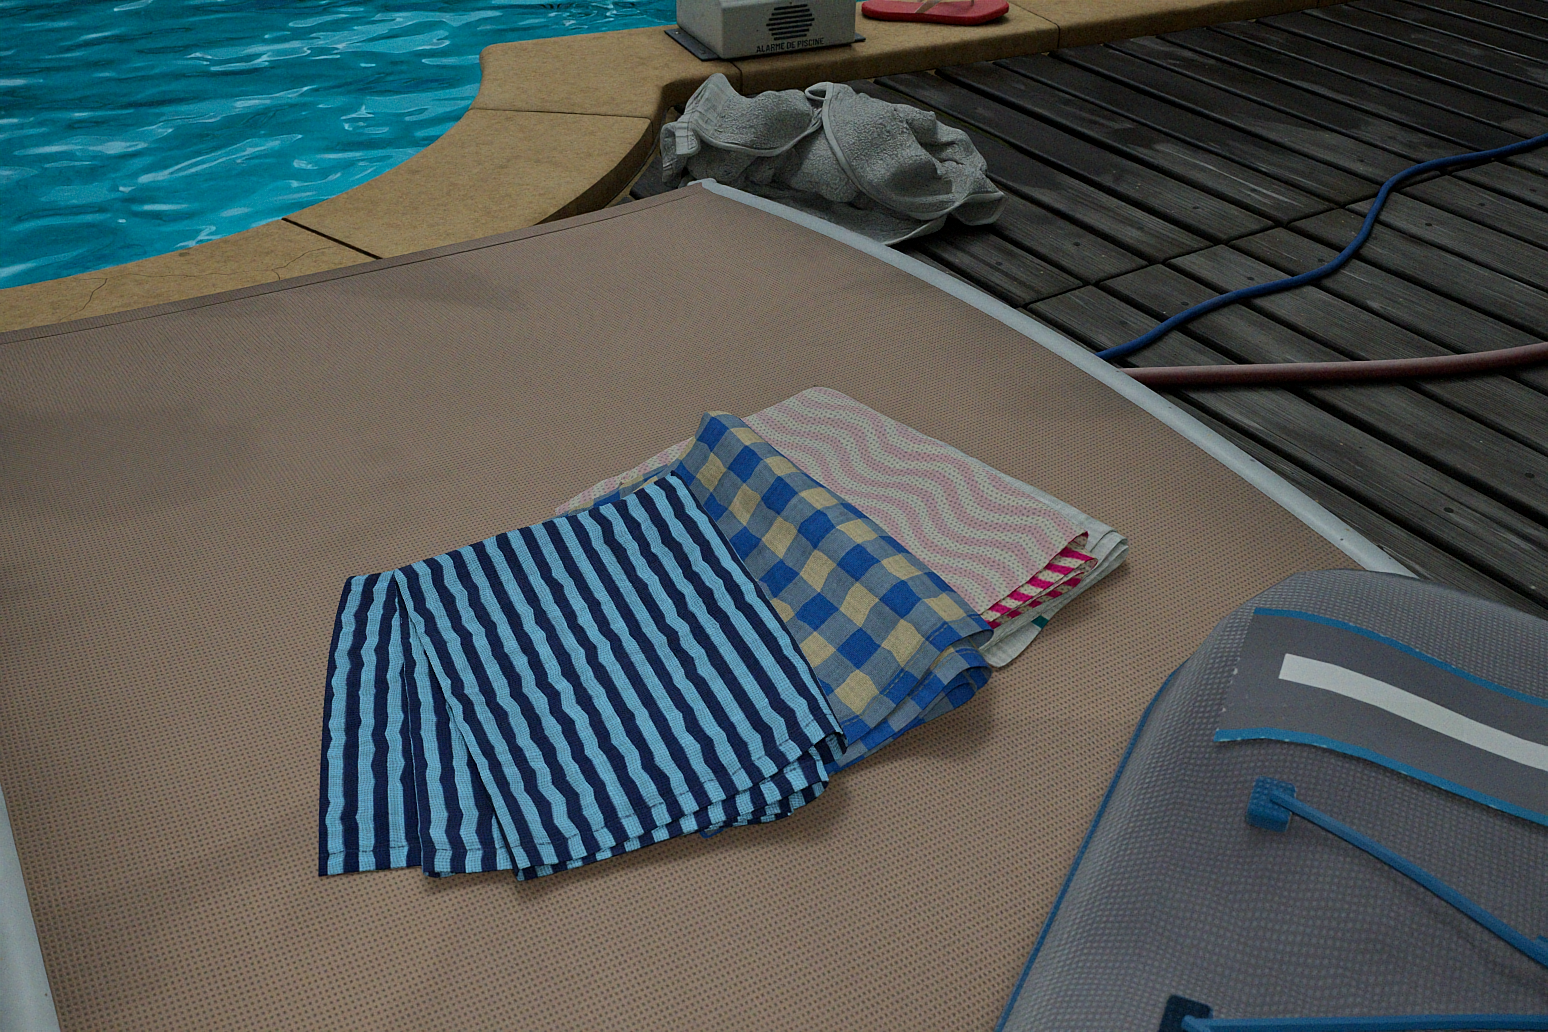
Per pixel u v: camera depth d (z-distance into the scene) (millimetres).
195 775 541
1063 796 554
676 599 602
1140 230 1783
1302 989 349
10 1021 448
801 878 519
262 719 568
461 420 768
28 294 1544
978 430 743
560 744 550
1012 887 521
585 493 683
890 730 563
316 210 1728
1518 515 1293
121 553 657
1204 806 391
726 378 801
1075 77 2244
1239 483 697
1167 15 2437
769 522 626
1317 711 401
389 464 728
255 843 518
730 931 501
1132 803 406
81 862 502
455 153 1880
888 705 566
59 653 592
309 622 618
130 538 669
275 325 913
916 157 1716
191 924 487
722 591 593
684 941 497
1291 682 410
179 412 789
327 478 717
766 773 534
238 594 633
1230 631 440
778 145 1774
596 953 492
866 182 1734
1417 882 352
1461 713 408
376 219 1709
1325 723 397
